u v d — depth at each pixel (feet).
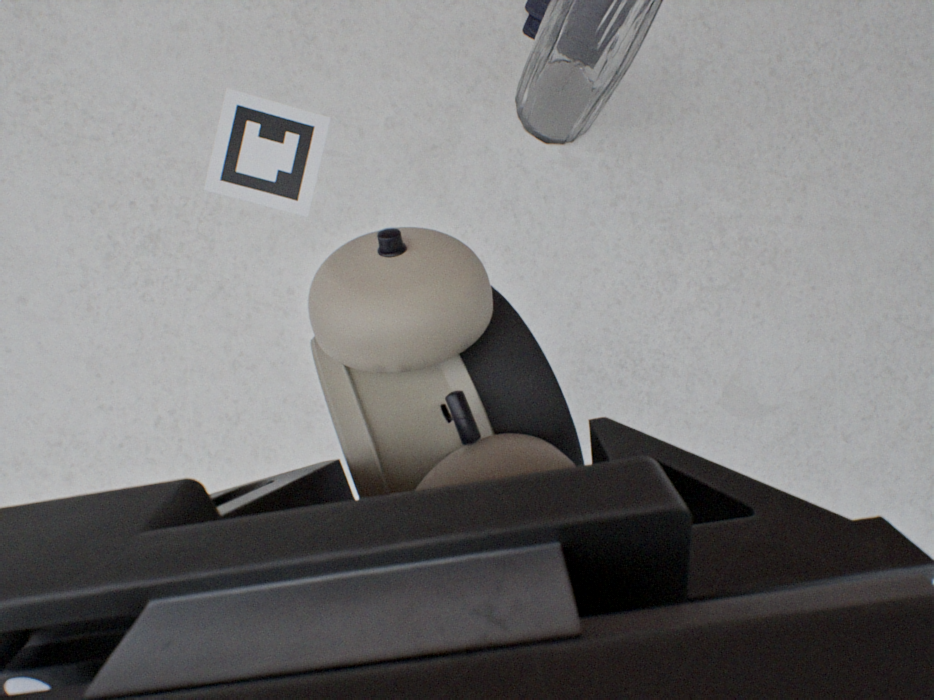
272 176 1.261
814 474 1.470
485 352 0.348
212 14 1.226
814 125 1.412
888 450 1.493
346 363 0.299
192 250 1.250
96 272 1.228
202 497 0.178
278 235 1.270
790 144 1.407
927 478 1.512
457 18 1.290
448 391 0.342
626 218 1.367
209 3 1.224
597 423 0.306
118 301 1.237
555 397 0.344
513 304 1.346
